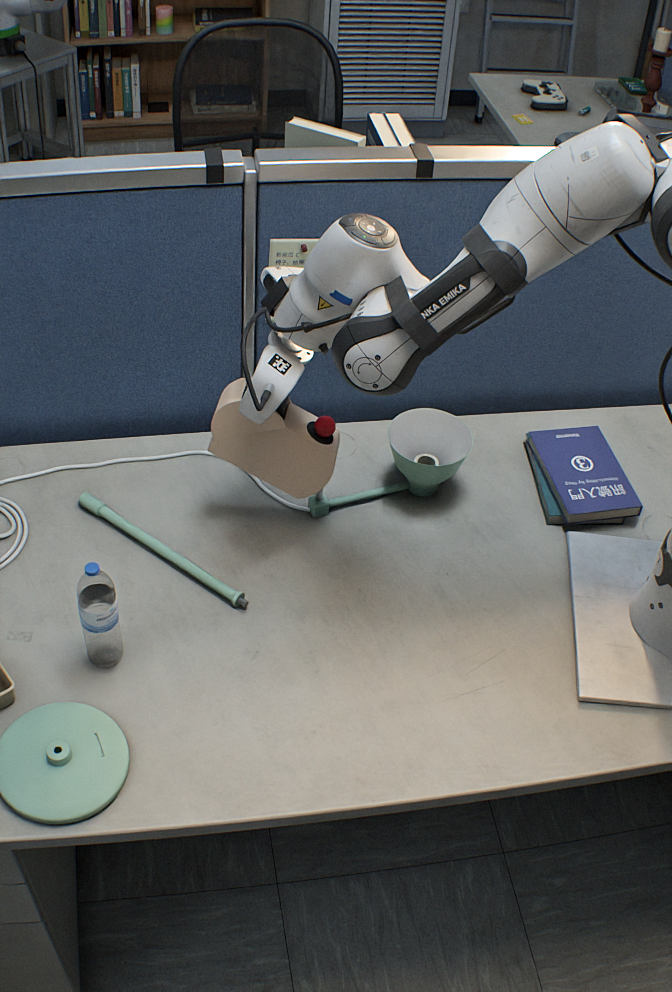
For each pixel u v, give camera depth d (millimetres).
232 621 1407
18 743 1221
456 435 1589
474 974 1779
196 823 1185
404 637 1404
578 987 1764
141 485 1586
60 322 1523
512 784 1246
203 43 4117
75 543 1492
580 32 4329
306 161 1408
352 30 3838
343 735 1286
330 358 1657
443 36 3897
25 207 1381
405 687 1344
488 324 1660
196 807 1200
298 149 1433
